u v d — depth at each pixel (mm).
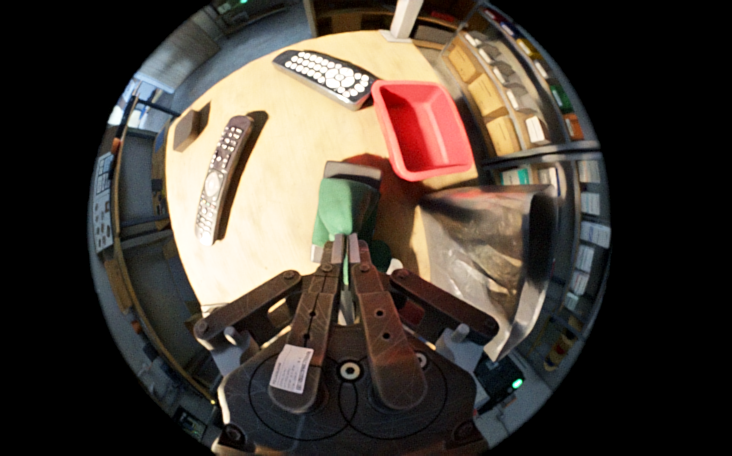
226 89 157
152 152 705
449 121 146
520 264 53
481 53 372
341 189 136
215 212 172
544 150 359
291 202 191
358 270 78
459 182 188
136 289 403
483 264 89
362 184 146
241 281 207
